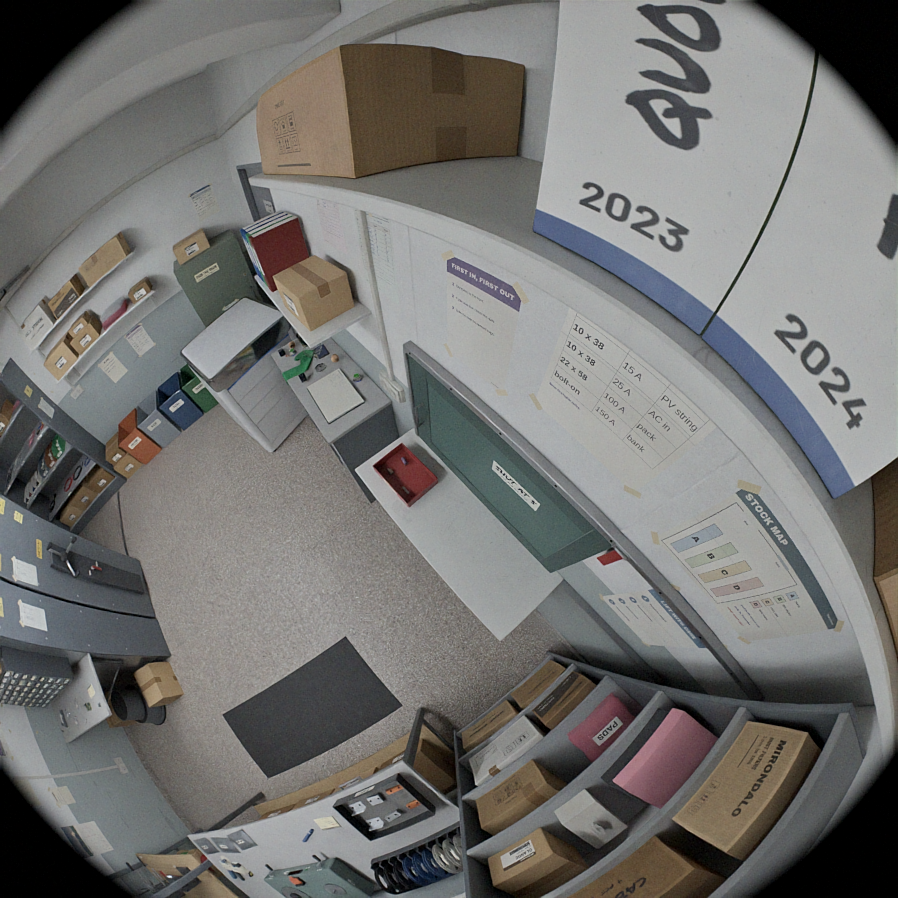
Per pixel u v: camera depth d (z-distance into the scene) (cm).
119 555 166.1
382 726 149.3
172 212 141.3
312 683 161.6
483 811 59.0
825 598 20.5
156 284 174.6
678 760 39.2
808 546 23.8
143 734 104.7
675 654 71.5
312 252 119.6
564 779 70.8
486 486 115.8
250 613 183.4
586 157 8.7
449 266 60.9
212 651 164.2
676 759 39.5
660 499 51.2
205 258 171.7
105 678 97.2
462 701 159.5
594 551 77.3
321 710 151.8
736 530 37.2
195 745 116.6
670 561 56.5
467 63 15.7
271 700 151.3
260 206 160.2
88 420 182.3
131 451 219.3
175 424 254.7
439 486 134.3
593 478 65.9
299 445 253.2
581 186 10.0
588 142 8.1
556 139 8.9
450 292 66.7
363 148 20.1
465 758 104.7
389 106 17.4
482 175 22.0
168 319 206.3
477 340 70.5
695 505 43.9
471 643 179.7
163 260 165.4
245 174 140.4
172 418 243.1
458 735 138.6
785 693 29.1
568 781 70.0
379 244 75.3
